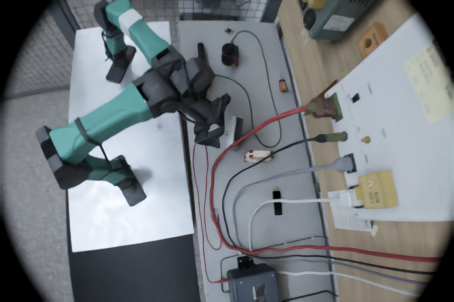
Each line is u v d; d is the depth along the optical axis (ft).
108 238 2.343
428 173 0.863
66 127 1.124
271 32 3.320
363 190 1.156
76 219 2.324
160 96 1.263
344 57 1.941
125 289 4.296
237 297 1.992
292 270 2.496
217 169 2.636
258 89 3.013
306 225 2.660
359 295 1.966
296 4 2.605
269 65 3.148
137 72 2.891
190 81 1.385
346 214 2.145
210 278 2.325
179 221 2.529
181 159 2.710
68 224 4.395
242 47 3.145
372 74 1.129
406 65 0.906
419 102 0.874
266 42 3.249
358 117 1.284
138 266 4.464
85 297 4.089
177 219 2.531
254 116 2.899
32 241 4.140
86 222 2.338
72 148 1.109
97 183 2.464
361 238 1.945
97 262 4.326
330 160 2.351
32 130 4.714
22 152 4.546
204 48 3.027
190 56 2.955
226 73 2.986
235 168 2.679
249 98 2.933
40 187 4.462
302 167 2.841
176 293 4.463
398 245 1.522
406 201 0.992
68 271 4.164
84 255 4.308
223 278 2.348
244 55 3.114
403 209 1.011
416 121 0.903
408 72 0.903
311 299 2.446
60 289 4.022
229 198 2.577
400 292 1.324
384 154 1.116
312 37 1.712
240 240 2.481
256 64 3.111
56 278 4.065
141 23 1.570
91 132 1.150
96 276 4.250
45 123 4.817
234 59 2.795
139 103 1.232
